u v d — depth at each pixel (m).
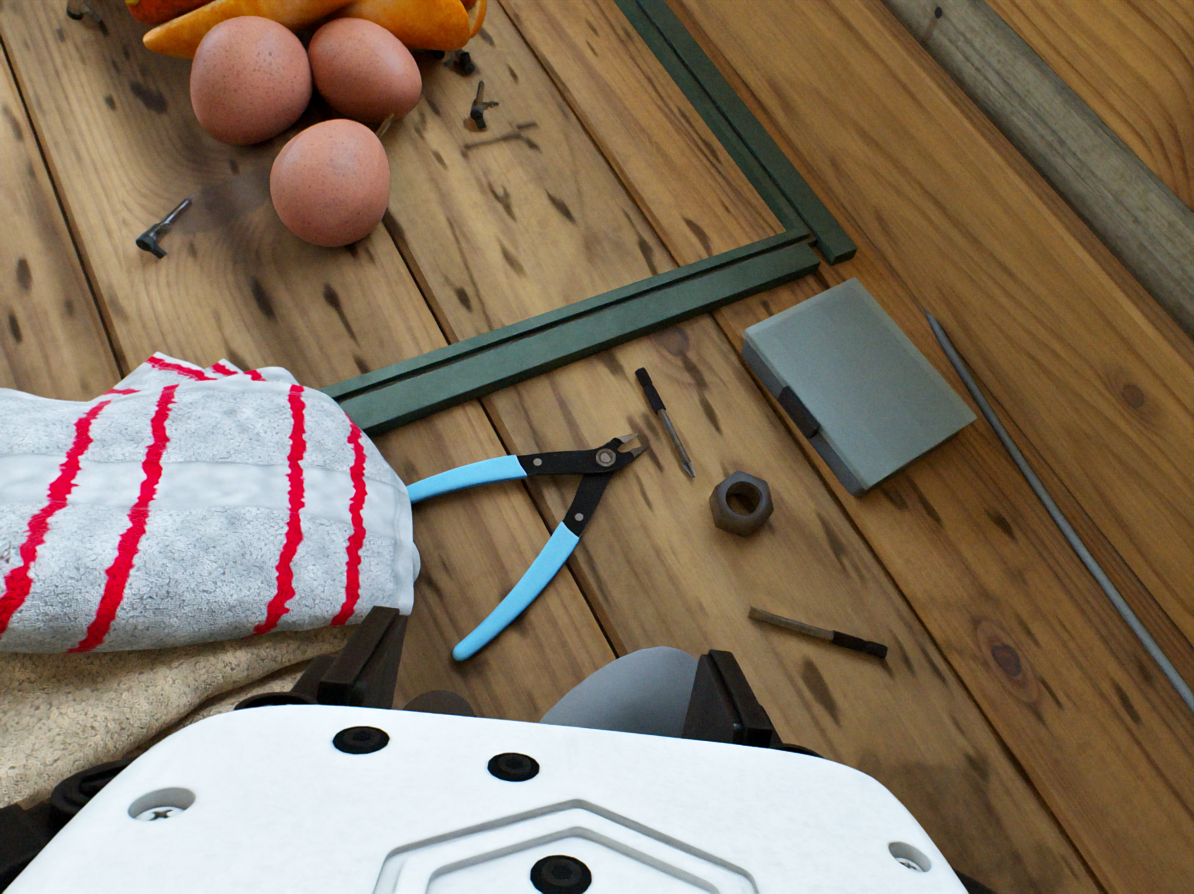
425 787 0.085
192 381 0.378
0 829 0.094
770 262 0.500
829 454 0.441
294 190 0.407
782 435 0.454
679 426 0.443
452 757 0.092
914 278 0.516
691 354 0.468
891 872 0.090
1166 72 0.354
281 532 0.306
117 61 0.480
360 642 0.143
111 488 0.295
